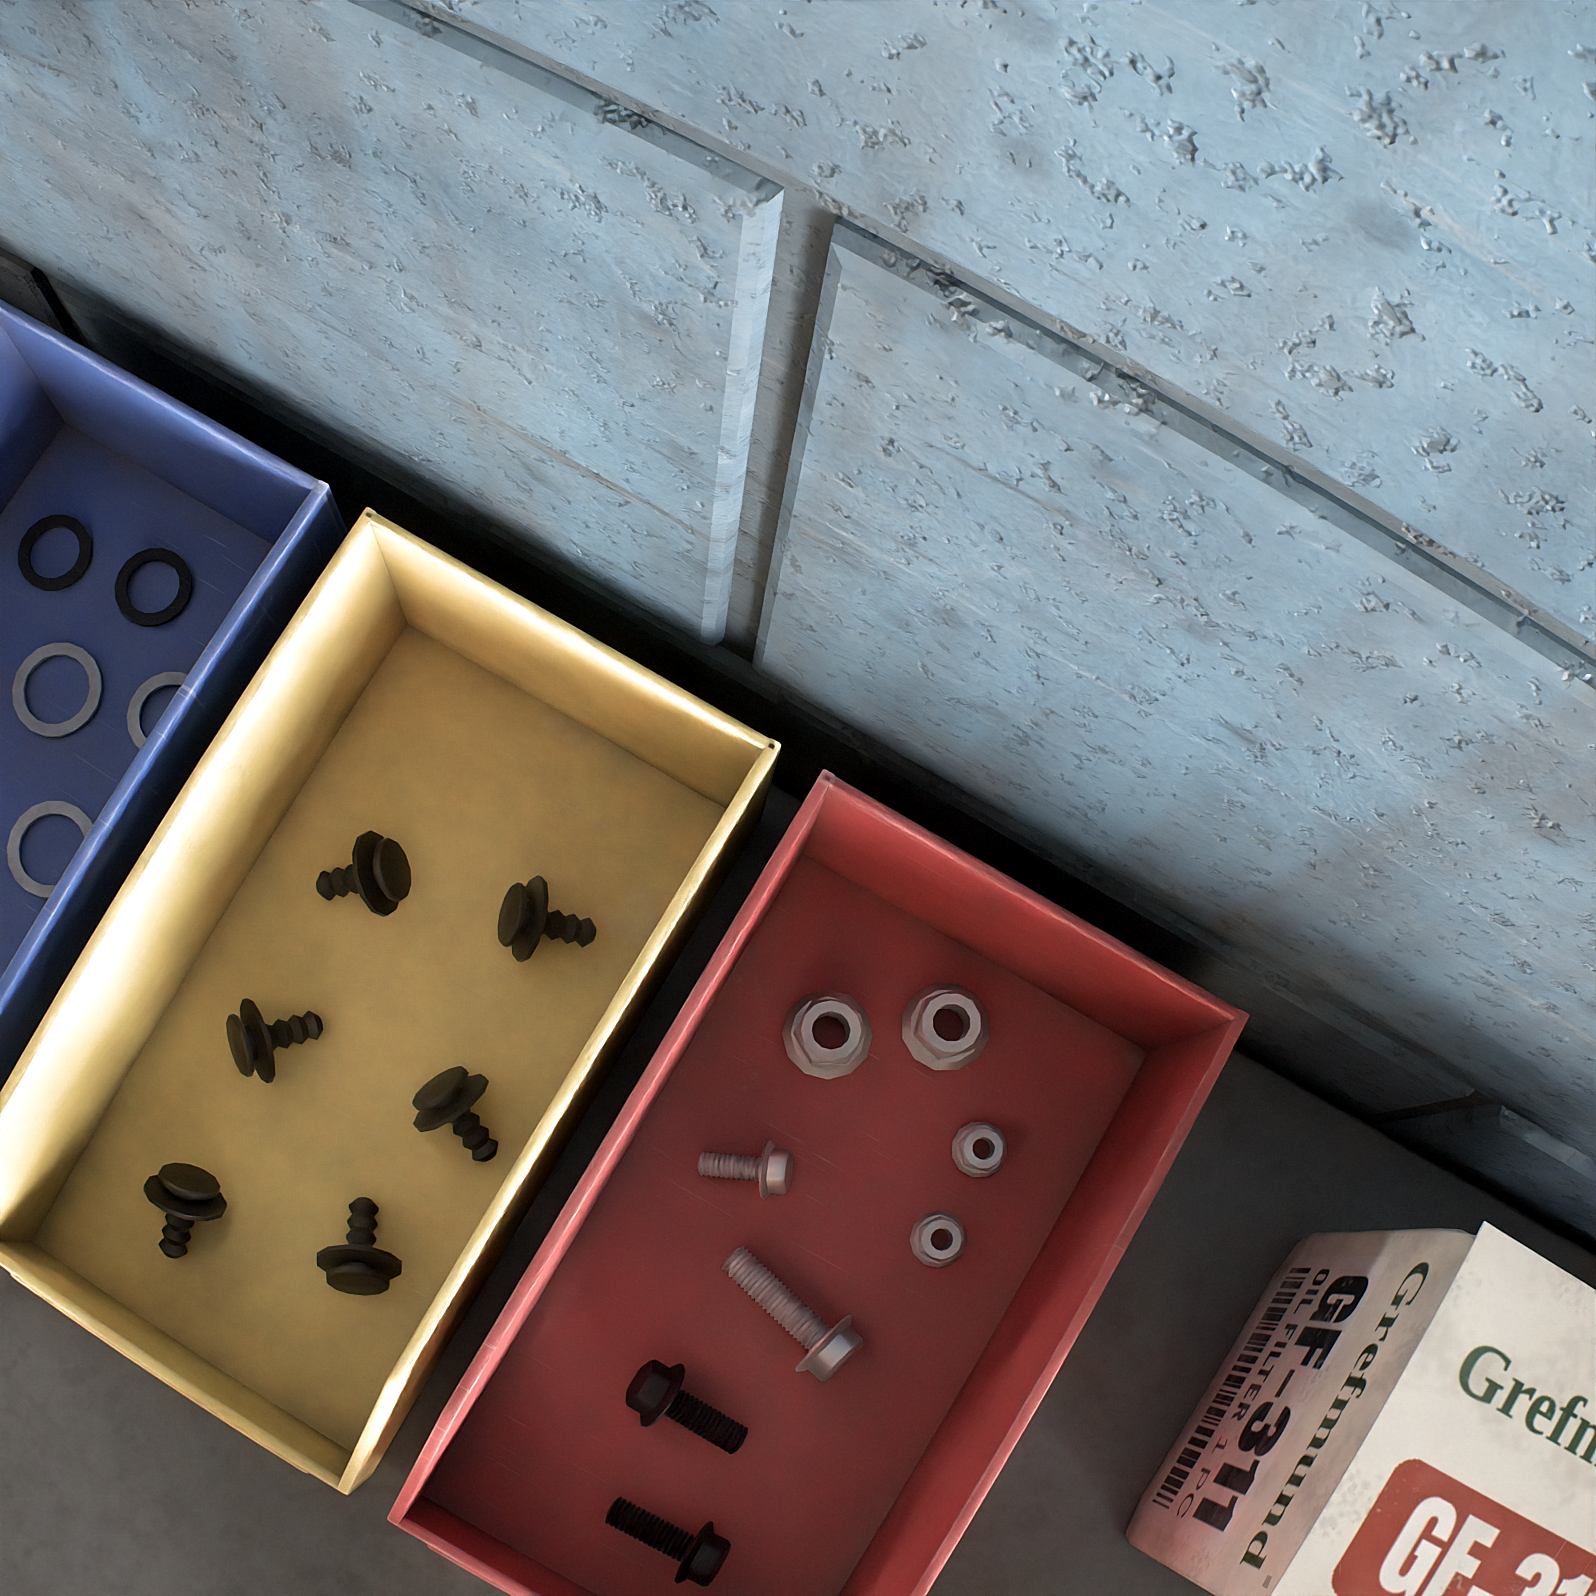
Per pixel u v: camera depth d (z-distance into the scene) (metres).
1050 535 0.282
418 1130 0.455
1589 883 0.285
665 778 0.478
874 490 0.302
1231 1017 0.402
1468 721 0.260
